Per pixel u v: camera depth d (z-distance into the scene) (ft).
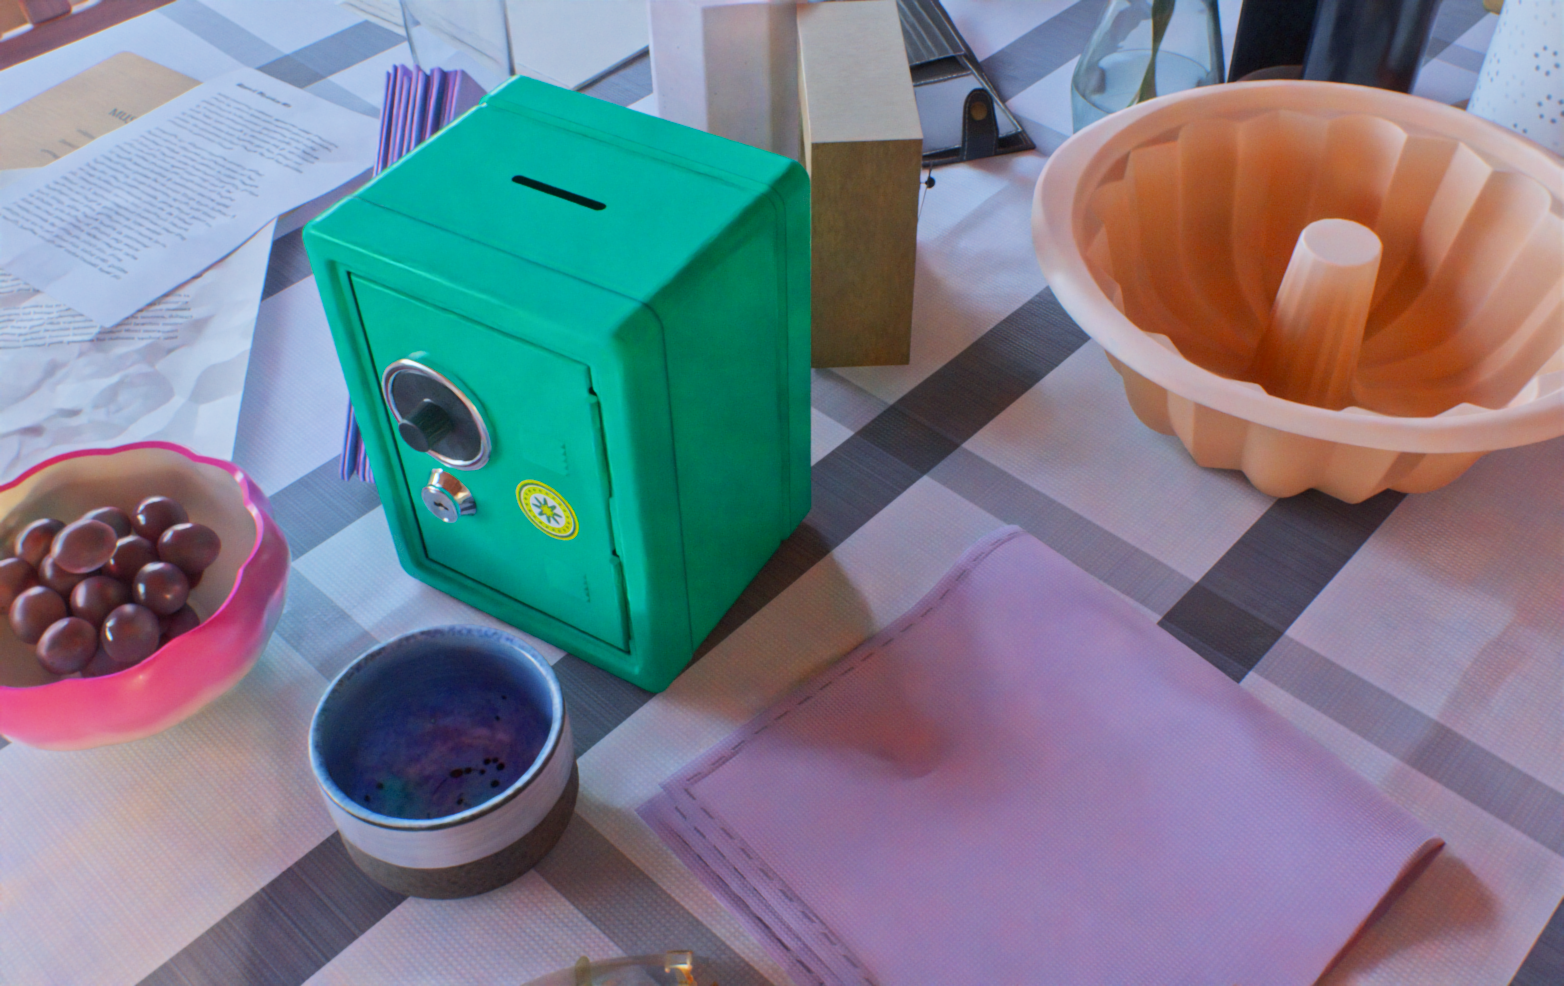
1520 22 2.338
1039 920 1.593
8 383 2.238
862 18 2.212
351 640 1.895
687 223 1.557
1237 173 2.296
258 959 1.586
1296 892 1.589
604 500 1.615
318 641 1.894
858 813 1.690
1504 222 2.182
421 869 1.538
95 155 2.678
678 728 1.792
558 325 1.446
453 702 1.729
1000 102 2.743
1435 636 1.874
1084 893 1.616
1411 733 1.771
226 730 1.798
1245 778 1.660
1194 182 2.309
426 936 1.602
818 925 1.593
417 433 1.630
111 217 2.539
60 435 2.168
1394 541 1.990
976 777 1.722
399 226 1.557
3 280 2.420
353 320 1.645
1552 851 1.656
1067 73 2.870
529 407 1.574
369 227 1.557
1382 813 1.625
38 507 1.884
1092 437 2.143
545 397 1.546
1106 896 1.613
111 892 1.645
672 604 1.731
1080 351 2.279
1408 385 2.192
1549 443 2.121
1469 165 2.197
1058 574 1.866
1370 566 1.960
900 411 2.187
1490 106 2.443
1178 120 2.254
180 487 1.931
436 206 1.586
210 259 2.450
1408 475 1.949
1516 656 1.852
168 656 1.639
